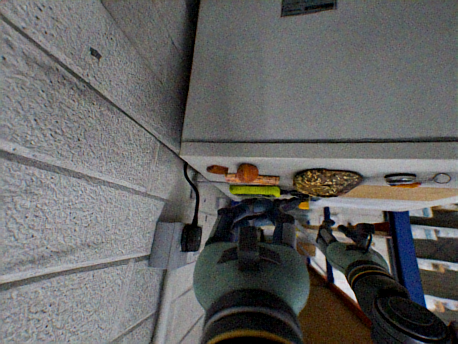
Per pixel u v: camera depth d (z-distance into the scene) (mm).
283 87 412
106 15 306
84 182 273
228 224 240
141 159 377
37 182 225
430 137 351
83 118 270
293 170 434
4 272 208
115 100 320
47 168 233
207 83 440
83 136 270
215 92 432
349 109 381
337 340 945
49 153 234
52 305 252
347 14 429
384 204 720
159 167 435
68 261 261
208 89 436
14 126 208
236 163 417
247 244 168
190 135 416
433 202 629
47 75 234
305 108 394
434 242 2985
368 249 395
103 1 307
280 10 456
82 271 282
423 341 271
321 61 413
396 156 345
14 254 213
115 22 320
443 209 2726
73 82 259
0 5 206
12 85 207
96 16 291
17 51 212
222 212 258
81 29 271
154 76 409
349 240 1289
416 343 273
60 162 246
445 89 367
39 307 240
